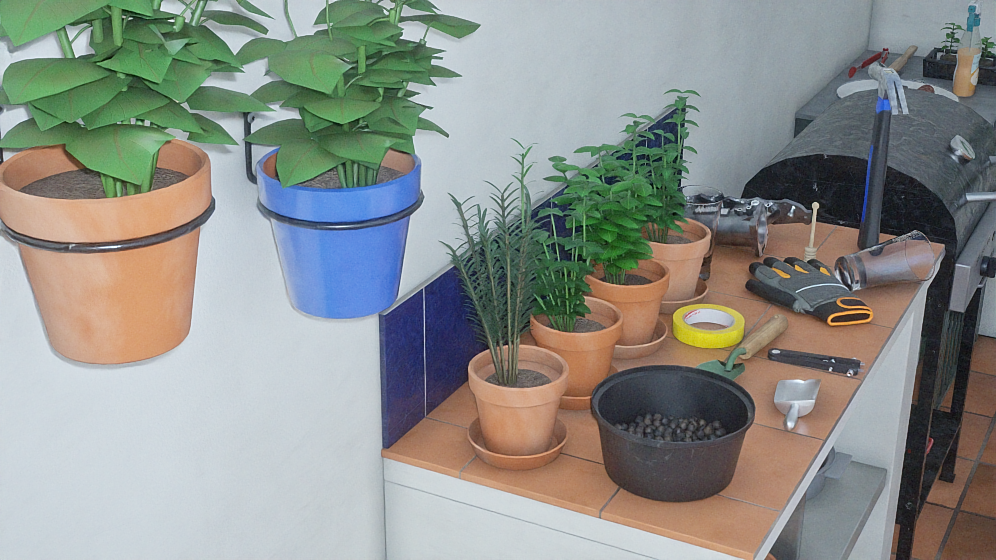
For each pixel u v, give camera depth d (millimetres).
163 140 1080
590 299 2086
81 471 1389
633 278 2219
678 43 2674
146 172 1151
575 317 2014
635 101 2532
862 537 2780
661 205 2150
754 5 3053
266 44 1402
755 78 3162
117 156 1061
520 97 2109
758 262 2474
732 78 3012
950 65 3782
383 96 1440
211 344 1539
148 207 1105
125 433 1438
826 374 2139
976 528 3312
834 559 2430
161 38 1074
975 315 3318
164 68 1060
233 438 1611
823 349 2216
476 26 1502
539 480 1859
